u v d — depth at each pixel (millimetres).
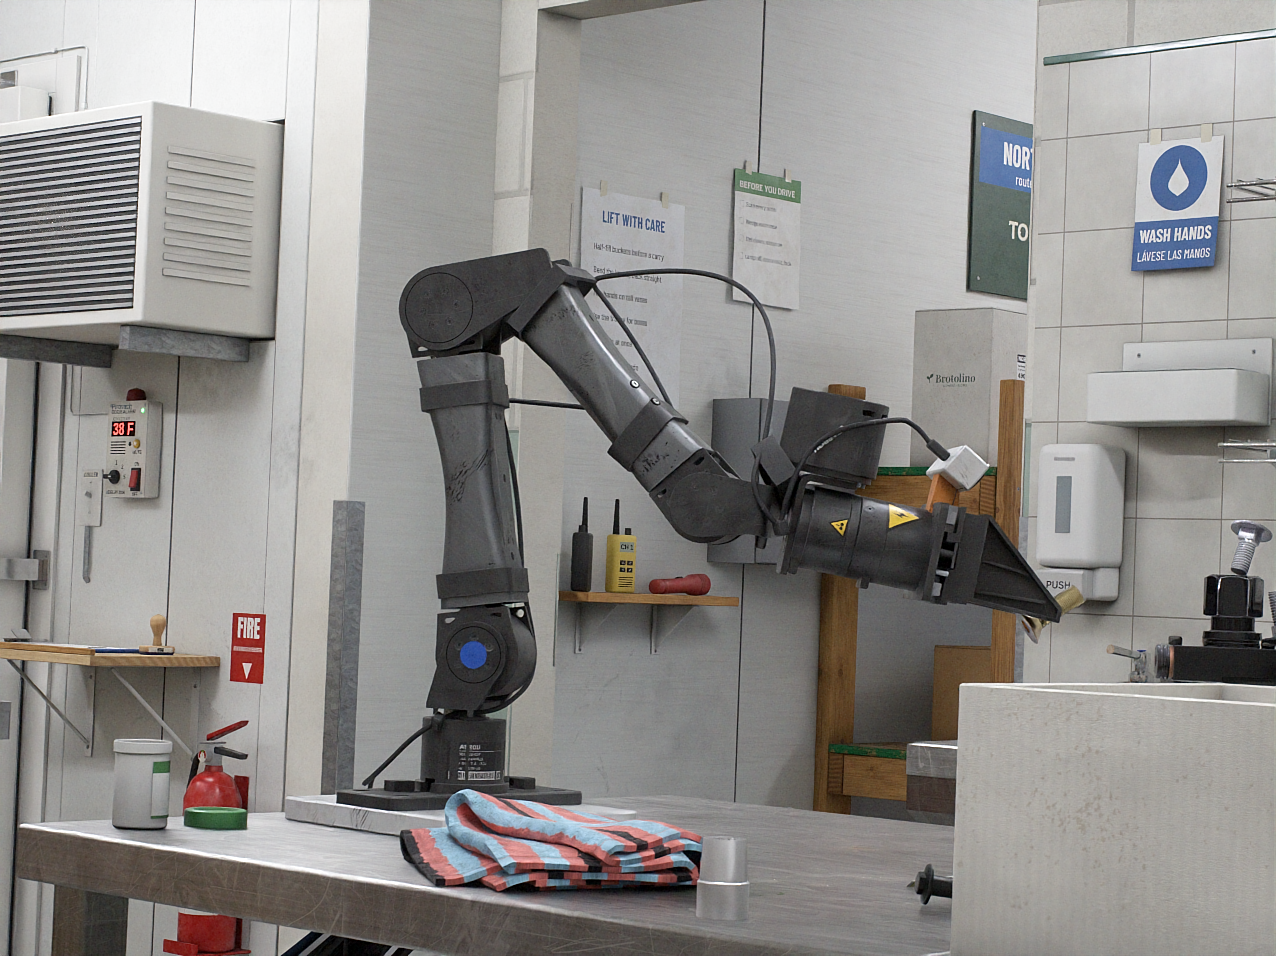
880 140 6085
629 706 5495
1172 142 4169
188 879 1832
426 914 1669
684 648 5614
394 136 5034
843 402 2000
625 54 5484
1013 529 5602
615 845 1677
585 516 5331
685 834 1720
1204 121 4134
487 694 2047
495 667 2042
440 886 1678
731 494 2011
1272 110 4055
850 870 1870
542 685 5173
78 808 5470
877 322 6078
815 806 5902
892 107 6116
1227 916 1317
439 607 5117
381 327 5011
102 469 5471
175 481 5311
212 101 5296
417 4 5075
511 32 5206
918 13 6186
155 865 1858
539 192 5166
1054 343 4300
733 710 5726
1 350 5287
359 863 1792
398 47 5041
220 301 5041
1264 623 4016
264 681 5089
